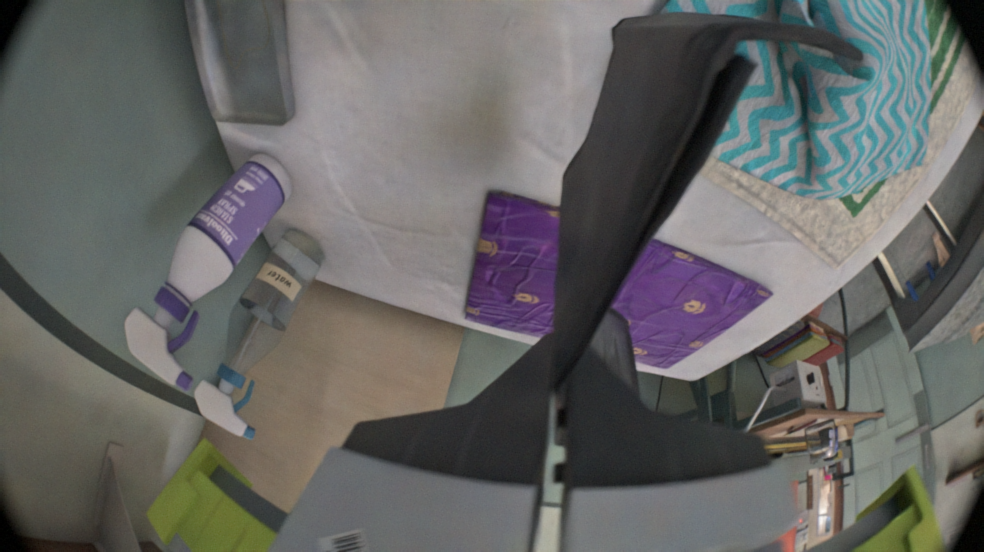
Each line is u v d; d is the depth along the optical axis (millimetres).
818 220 142
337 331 390
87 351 92
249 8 109
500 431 51
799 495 809
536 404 58
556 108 159
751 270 211
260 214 215
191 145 183
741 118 113
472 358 1056
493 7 117
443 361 399
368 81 162
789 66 73
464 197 231
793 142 104
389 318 418
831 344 813
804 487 835
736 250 201
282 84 153
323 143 208
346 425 324
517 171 202
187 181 194
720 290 232
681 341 309
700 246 210
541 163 193
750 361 1285
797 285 203
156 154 144
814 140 86
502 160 197
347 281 380
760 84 89
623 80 61
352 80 162
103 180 94
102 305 112
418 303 382
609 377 65
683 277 235
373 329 404
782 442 652
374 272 346
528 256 258
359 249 315
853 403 1024
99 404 99
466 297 346
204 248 164
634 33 52
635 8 100
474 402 61
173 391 209
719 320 262
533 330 362
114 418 115
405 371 381
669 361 351
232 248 189
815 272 183
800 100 81
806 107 83
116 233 121
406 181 228
